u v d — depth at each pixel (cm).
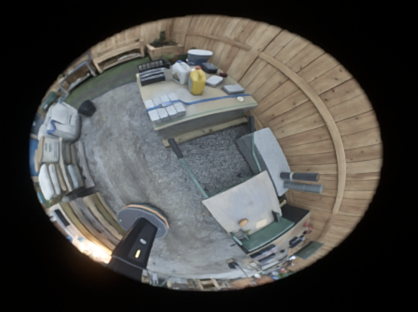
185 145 116.9
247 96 89.4
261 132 96.2
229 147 125.1
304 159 82.3
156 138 112.0
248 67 69.7
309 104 50.3
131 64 118.4
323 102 37.0
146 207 83.3
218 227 108.2
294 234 61.9
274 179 91.8
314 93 38.3
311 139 66.3
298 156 88.9
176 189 107.7
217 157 121.2
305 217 67.1
